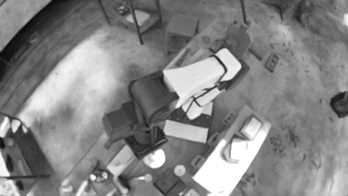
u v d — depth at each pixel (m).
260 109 0.759
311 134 1.431
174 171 0.663
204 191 0.621
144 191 0.628
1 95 1.767
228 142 0.576
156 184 0.638
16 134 1.517
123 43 1.985
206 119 0.725
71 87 1.762
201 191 0.622
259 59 0.872
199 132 0.713
